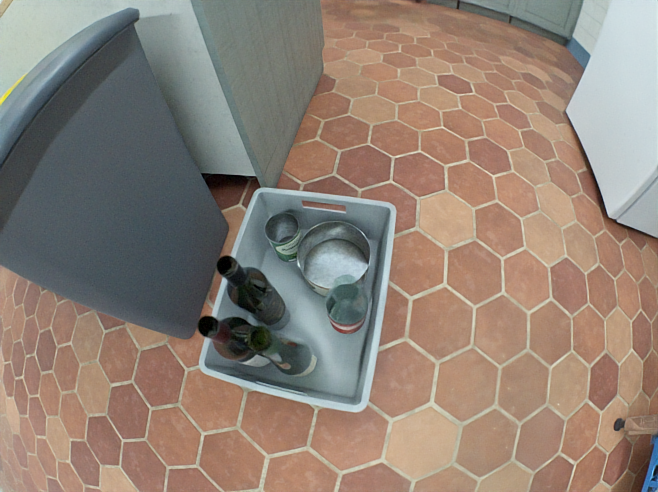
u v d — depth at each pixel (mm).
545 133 898
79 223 292
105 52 243
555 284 645
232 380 479
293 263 725
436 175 822
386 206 610
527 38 1369
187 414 583
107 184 333
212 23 358
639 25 258
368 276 697
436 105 970
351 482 498
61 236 262
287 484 503
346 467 516
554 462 433
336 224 679
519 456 468
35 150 192
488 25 1419
